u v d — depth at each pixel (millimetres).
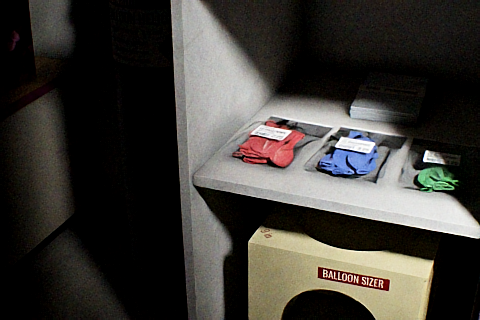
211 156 1175
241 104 1258
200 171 1129
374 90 1362
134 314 1631
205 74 1101
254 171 1126
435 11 1391
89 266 1803
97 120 1871
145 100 1473
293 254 1144
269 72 1362
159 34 1407
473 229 968
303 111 1334
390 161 1148
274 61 1378
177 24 1007
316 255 1130
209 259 1239
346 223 1419
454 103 1364
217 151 1191
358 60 1502
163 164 1533
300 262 1145
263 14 1285
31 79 1682
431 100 1378
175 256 1637
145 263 1667
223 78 1167
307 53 1541
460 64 1416
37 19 1813
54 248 1876
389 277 1091
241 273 1404
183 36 1013
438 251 1164
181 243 1625
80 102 1829
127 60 1451
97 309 1647
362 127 1267
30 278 1754
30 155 1670
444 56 1423
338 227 1431
